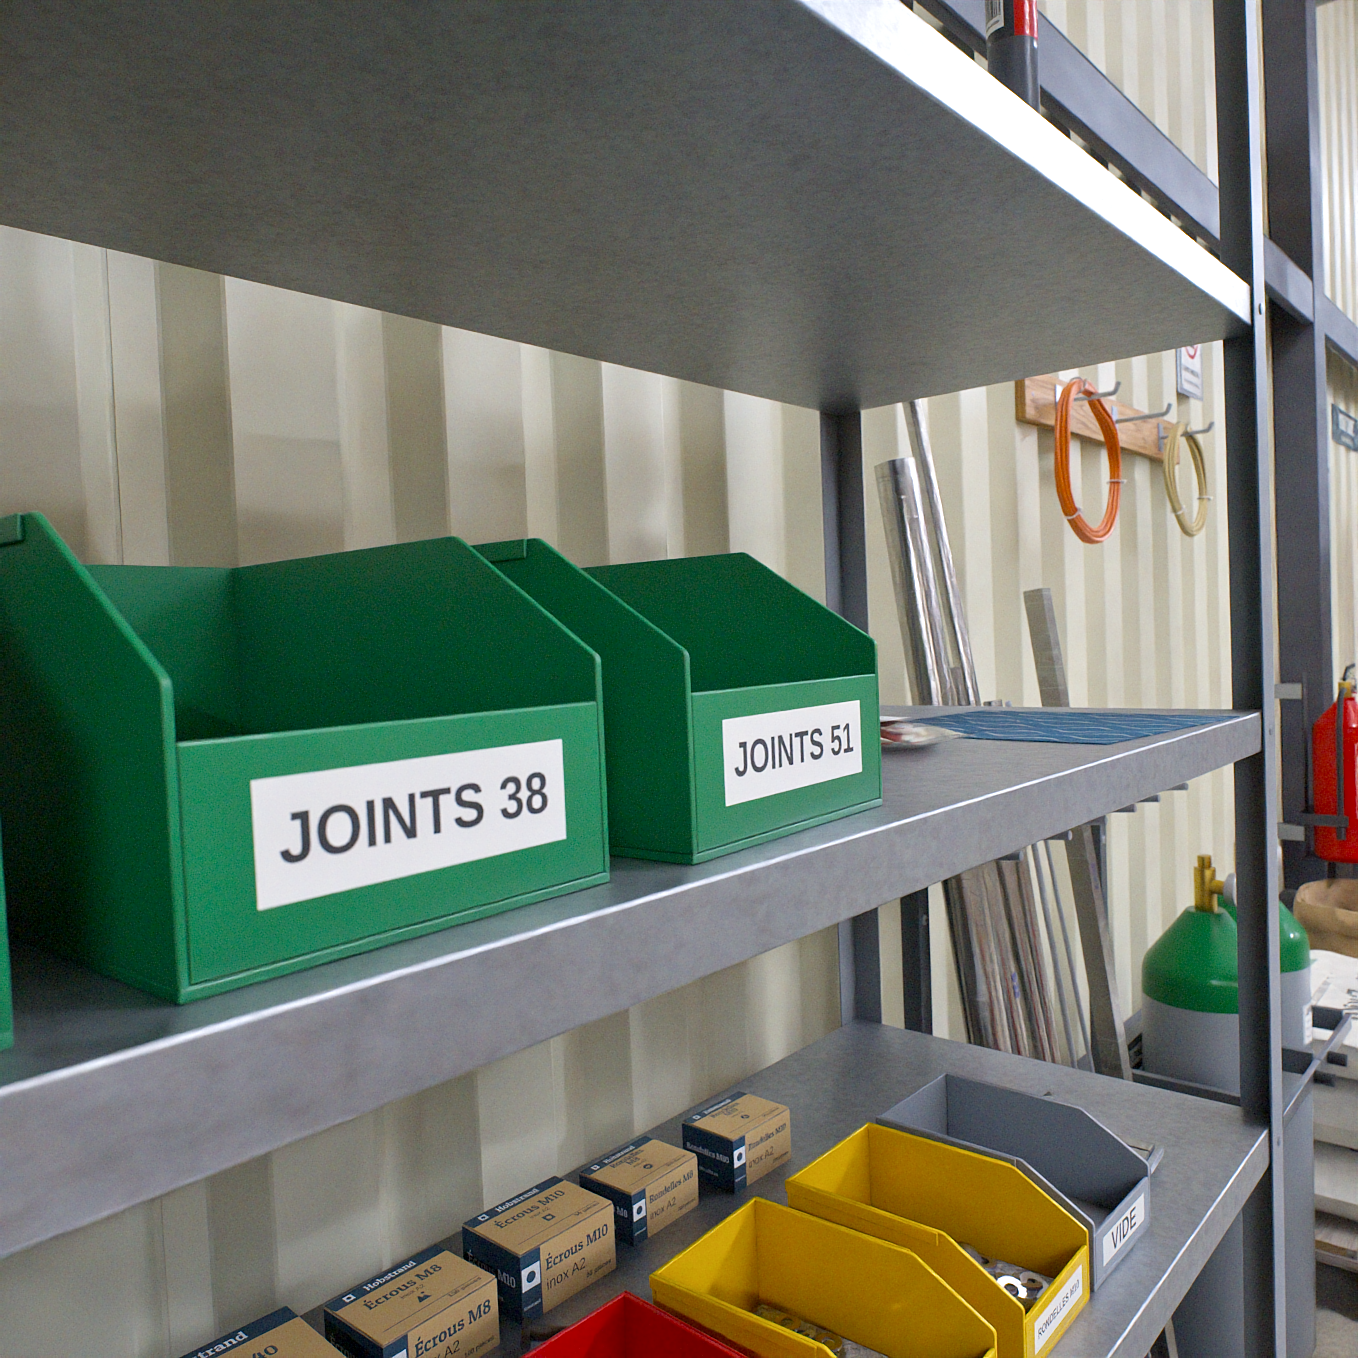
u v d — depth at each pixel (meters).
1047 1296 0.651
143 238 0.623
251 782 0.270
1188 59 2.622
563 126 0.510
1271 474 3.201
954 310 0.832
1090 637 2.172
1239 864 0.966
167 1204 0.818
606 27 0.428
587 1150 1.144
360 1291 0.672
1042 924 1.927
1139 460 2.326
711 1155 0.874
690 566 0.568
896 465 1.282
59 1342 0.725
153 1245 0.806
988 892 1.304
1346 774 2.832
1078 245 0.698
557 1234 0.744
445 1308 0.672
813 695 0.460
